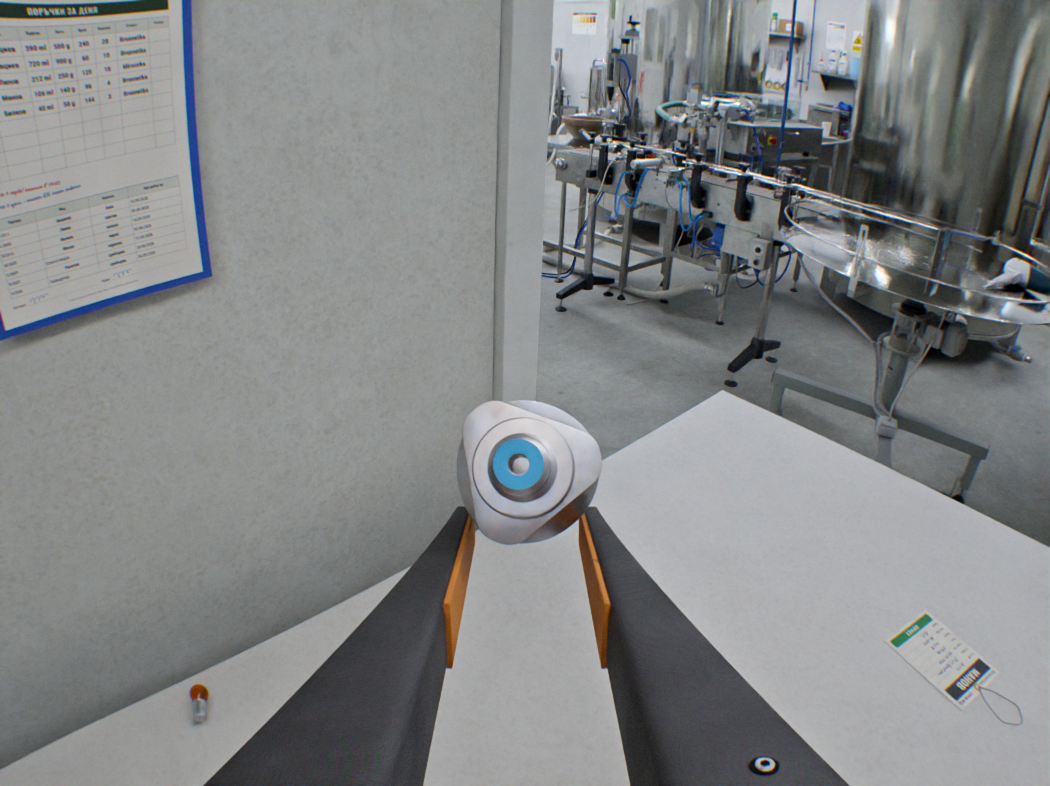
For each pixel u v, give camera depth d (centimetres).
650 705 8.1
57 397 55.2
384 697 8.2
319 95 63.3
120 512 64.5
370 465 88.6
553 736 64.6
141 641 71.4
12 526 55.1
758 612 80.7
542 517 14.5
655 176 299.0
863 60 316.8
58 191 46.8
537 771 60.7
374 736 7.3
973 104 260.5
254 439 74.3
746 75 424.8
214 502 73.2
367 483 89.4
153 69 48.5
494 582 85.2
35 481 55.9
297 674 69.5
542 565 88.3
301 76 61.0
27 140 43.1
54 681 63.5
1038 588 80.5
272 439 76.1
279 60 58.6
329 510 86.4
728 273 341.6
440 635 10.9
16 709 60.7
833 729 63.7
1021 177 268.1
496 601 82.2
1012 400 292.1
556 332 337.3
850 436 257.8
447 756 61.8
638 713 8.2
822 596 82.8
